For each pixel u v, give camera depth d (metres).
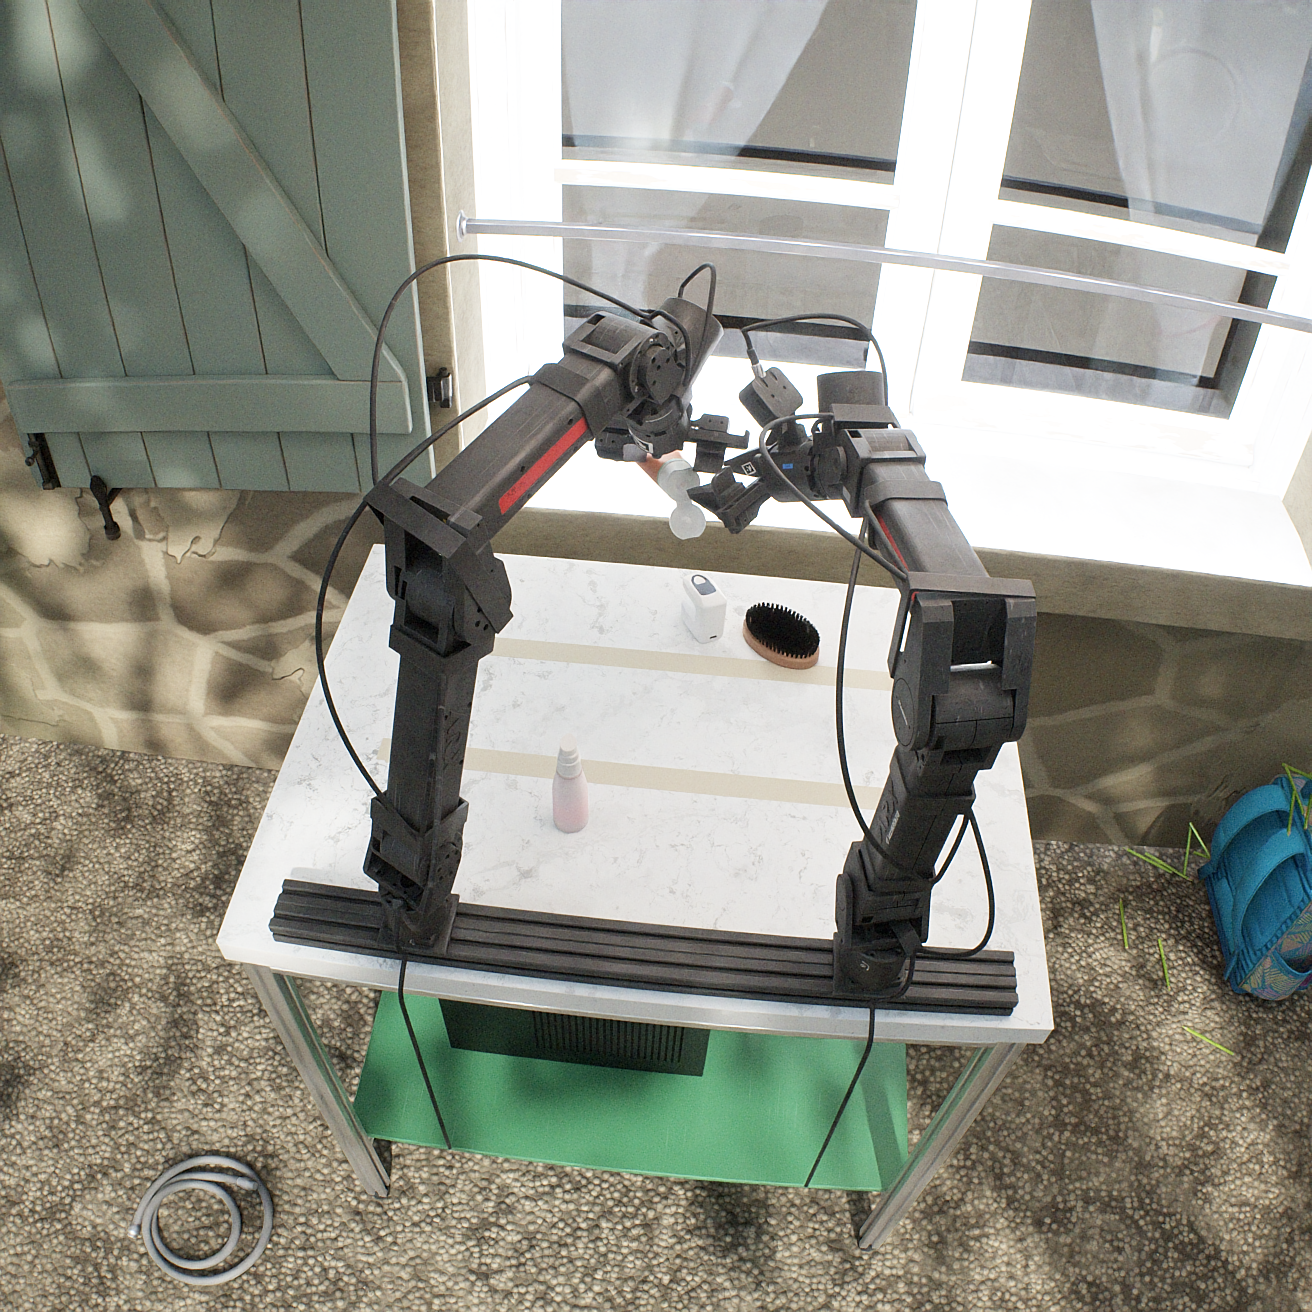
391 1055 1.644
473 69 1.454
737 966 1.059
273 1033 1.892
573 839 1.197
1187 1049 1.894
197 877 2.118
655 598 1.470
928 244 1.636
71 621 2.061
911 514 0.838
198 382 1.526
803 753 1.291
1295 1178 1.691
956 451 1.832
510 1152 1.543
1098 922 2.101
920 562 0.791
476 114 1.511
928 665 0.751
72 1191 1.638
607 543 1.742
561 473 1.757
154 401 1.549
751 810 1.231
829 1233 1.671
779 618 1.405
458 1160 1.747
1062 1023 1.944
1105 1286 1.582
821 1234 1.670
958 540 0.812
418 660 0.880
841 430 0.940
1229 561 1.678
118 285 1.434
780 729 1.316
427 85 1.286
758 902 1.147
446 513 0.815
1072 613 1.745
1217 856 1.977
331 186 1.333
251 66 1.213
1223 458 1.799
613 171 1.612
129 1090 1.786
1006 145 1.519
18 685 2.222
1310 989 1.972
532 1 1.422
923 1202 1.707
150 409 1.559
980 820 1.227
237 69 1.215
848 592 0.817
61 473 1.675
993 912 0.859
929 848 0.900
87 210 1.352
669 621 1.440
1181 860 2.206
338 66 1.217
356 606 1.445
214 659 2.095
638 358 0.911
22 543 1.923
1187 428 1.801
